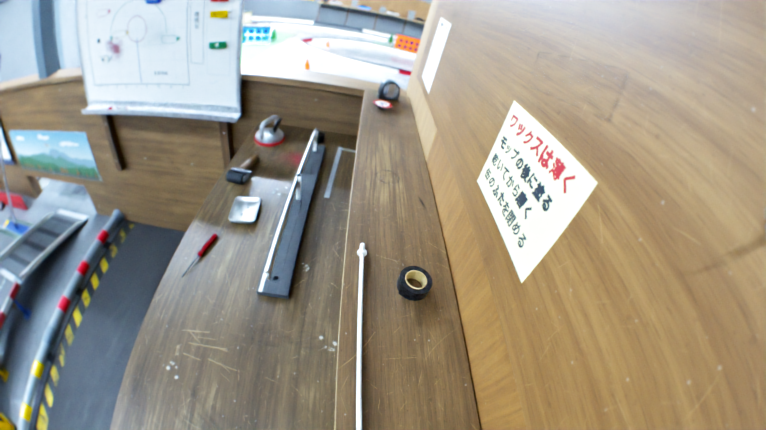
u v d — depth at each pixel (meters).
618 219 0.162
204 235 0.622
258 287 0.559
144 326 0.418
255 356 0.466
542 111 0.257
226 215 0.687
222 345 0.459
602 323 0.160
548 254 0.230
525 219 0.269
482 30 0.415
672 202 0.122
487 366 0.311
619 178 0.164
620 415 0.122
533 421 0.196
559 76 0.232
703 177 0.102
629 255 0.149
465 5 0.505
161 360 0.390
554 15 0.234
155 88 0.857
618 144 0.166
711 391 0.072
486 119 0.379
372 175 0.601
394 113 0.881
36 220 1.031
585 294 0.181
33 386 0.450
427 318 0.386
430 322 0.383
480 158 0.385
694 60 0.099
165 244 1.378
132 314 1.028
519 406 0.238
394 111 0.893
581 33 0.198
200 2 0.683
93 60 0.684
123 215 1.350
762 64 0.054
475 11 0.450
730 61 0.074
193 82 0.880
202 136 1.099
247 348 0.472
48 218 1.069
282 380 0.450
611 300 0.157
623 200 0.159
